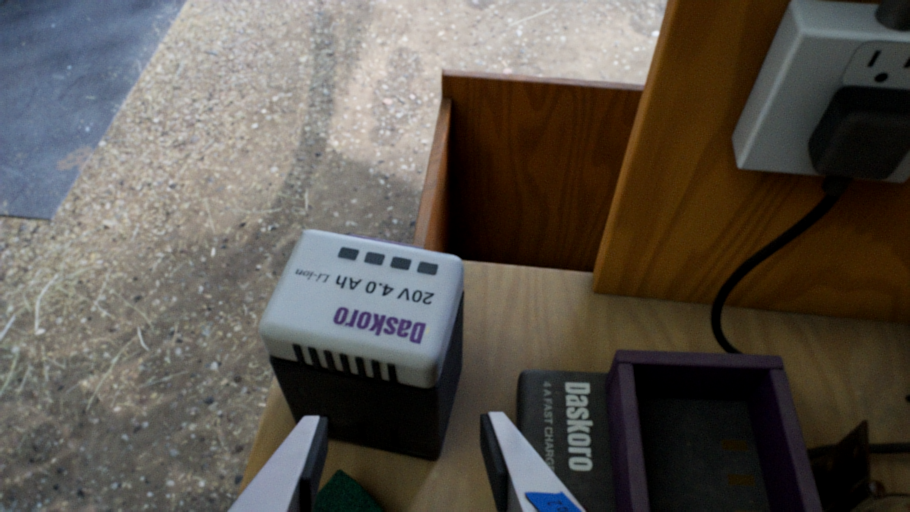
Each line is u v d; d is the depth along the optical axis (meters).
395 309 0.346
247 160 1.798
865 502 0.341
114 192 1.730
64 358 1.443
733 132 0.372
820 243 0.433
